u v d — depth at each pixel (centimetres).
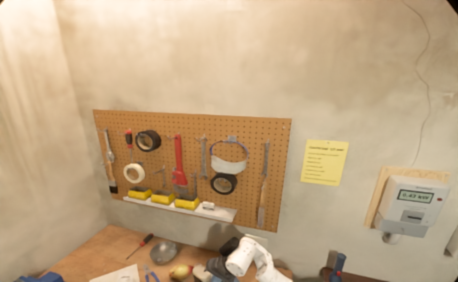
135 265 106.8
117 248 118.1
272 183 89.3
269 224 97.1
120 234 129.4
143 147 97.8
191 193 105.3
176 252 111.2
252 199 95.2
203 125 90.0
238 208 99.4
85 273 101.8
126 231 132.2
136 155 108.1
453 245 74.1
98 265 106.5
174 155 100.4
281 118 78.8
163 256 111.5
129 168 103.6
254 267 106.3
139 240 124.5
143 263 108.2
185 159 99.2
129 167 104.0
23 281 83.9
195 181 99.7
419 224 70.8
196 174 98.4
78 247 118.4
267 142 82.6
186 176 102.5
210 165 95.9
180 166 97.4
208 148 93.2
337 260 86.1
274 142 82.8
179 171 98.3
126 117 101.6
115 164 115.3
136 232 131.4
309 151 81.5
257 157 87.3
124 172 106.1
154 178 109.7
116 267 105.5
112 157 110.6
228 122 86.0
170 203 103.4
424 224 70.3
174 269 97.3
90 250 116.3
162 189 110.6
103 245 120.2
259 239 103.6
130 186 117.7
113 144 110.6
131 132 102.0
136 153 107.6
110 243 121.8
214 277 92.0
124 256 112.5
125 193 121.1
